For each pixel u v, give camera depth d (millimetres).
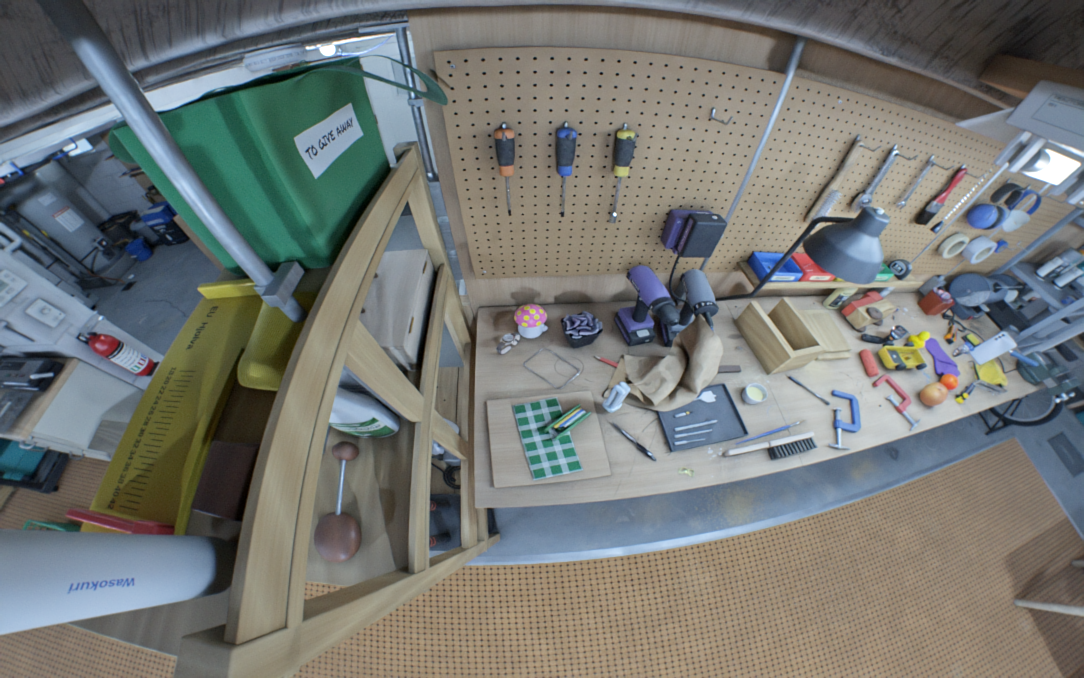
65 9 59
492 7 359
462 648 904
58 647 574
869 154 553
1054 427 1349
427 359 610
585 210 703
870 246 422
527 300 1008
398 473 502
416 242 2650
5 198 1366
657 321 981
